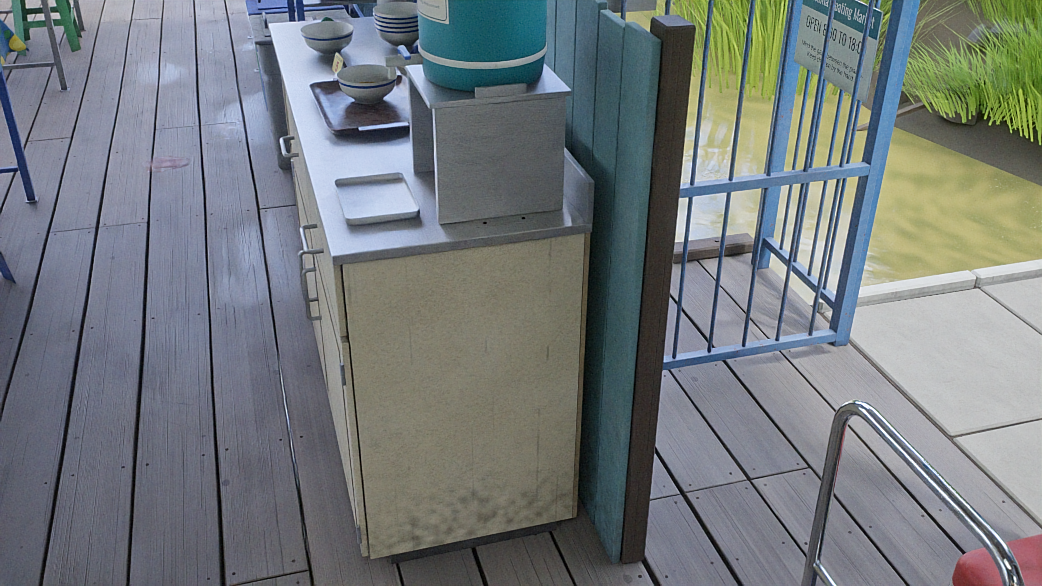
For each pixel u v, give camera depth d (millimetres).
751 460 2692
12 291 3411
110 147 4546
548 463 2296
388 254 1898
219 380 2978
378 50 2965
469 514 2302
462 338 2055
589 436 2389
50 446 2707
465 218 1987
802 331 3251
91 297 3385
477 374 2111
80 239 3745
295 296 3406
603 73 1966
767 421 2839
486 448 2219
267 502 2529
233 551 2382
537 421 2224
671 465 2671
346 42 2900
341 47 2898
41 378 2977
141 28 6154
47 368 3021
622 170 1938
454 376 2096
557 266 2035
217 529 2444
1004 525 2491
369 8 5017
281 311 3321
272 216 3933
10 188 4130
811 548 1703
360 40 3051
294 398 2908
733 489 2589
